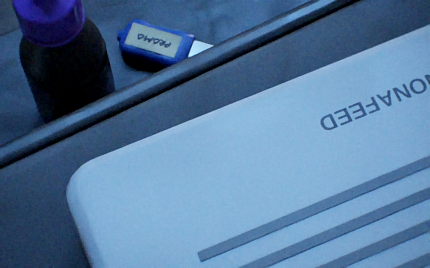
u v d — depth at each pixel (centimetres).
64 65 40.5
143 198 35.3
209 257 34.4
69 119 39.8
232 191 35.3
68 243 38.0
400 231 34.6
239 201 35.2
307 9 41.3
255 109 36.4
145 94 40.2
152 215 35.1
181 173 35.6
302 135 36.0
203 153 35.8
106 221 35.0
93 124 40.0
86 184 35.5
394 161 35.5
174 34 45.2
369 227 34.7
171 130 36.3
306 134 36.0
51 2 38.1
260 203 35.1
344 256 34.3
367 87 36.6
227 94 40.0
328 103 36.4
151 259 34.5
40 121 44.9
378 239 34.5
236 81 40.2
